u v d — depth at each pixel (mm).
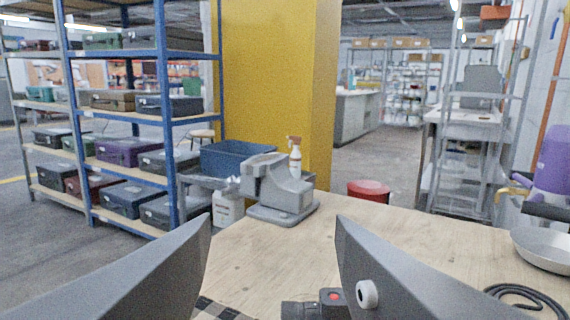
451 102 2695
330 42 2300
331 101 2489
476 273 556
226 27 2394
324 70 2285
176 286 75
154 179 2061
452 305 53
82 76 8290
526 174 959
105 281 58
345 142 5888
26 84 6587
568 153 750
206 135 3045
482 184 2828
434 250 628
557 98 1411
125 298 55
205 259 96
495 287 513
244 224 714
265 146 2095
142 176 2112
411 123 8098
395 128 8121
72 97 2284
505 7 1887
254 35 2292
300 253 604
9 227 2504
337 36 2394
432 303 54
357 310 83
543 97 1692
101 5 2555
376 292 71
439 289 58
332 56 2370
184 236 81
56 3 2119
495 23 2040
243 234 669
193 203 2358
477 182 3338
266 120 2404
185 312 81
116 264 65
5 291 1782
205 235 96
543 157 798
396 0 17279
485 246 648
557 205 788
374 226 723
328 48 2286
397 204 3216
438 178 2882
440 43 26193
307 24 2080
